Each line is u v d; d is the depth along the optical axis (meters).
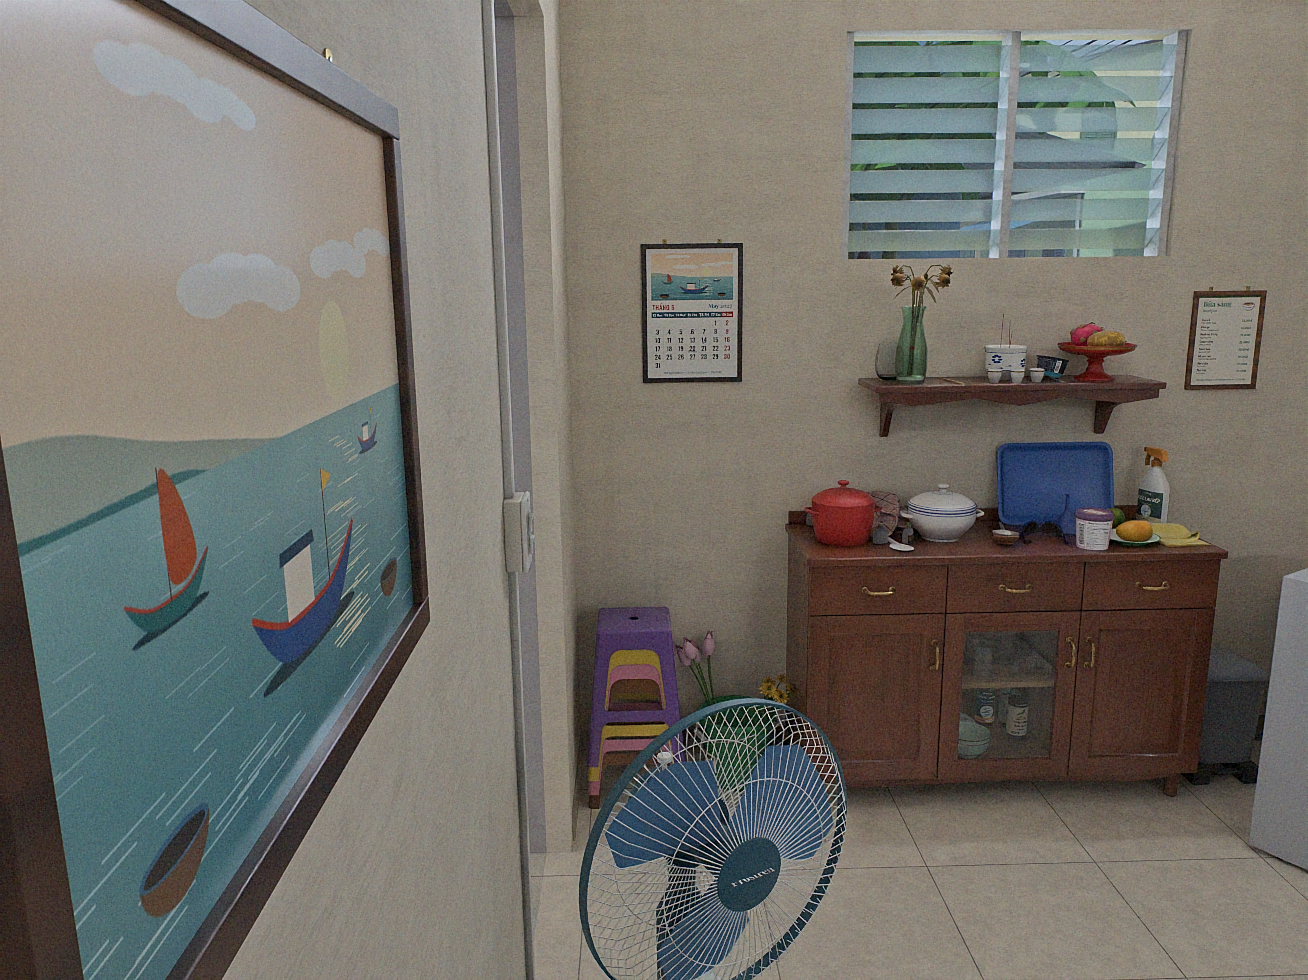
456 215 1.214
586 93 3.169
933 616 3.110
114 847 0.384
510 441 1.595
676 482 3.447
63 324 0.355
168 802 0.428
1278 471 3.496
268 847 0.521
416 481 0.884
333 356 0.675
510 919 1.605
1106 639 3.147
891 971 2.507
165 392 0.432
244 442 0.519
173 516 0.437
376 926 0.795
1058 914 2.722
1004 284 3.332
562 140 3.165
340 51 0.735
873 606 3.098
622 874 2.925
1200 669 3.173
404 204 0.935
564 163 3.213
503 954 1.517
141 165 0.414
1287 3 3.168
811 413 3.408
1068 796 3.331
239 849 0.503
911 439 3.437
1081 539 3.117
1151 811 3.233
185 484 0.450
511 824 1.637
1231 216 3.305
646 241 3.272
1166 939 2.615
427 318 1.032
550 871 2.944
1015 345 3.320
